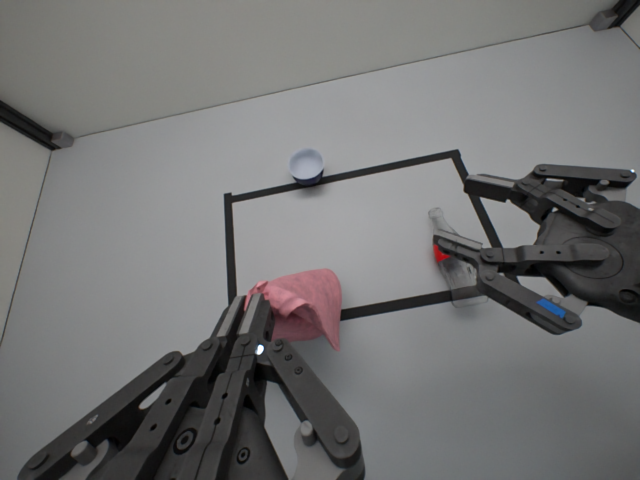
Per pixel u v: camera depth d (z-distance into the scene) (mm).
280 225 483
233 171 539
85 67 484
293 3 443
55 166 605
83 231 531
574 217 175
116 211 539
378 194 482
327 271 371
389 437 352
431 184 477
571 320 149
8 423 416
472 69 561
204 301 449
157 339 436
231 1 426
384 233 454
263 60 529
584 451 324
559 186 208
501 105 519
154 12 423
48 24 414
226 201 515
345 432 78
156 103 581
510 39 573
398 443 349
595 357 357
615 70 517
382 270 432
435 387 366
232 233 489
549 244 175
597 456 321
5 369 448
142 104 577
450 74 563
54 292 489
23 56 450
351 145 528
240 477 74
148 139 600
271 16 456
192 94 574
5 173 522
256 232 484
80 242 522
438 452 341
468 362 372
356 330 405
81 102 548
